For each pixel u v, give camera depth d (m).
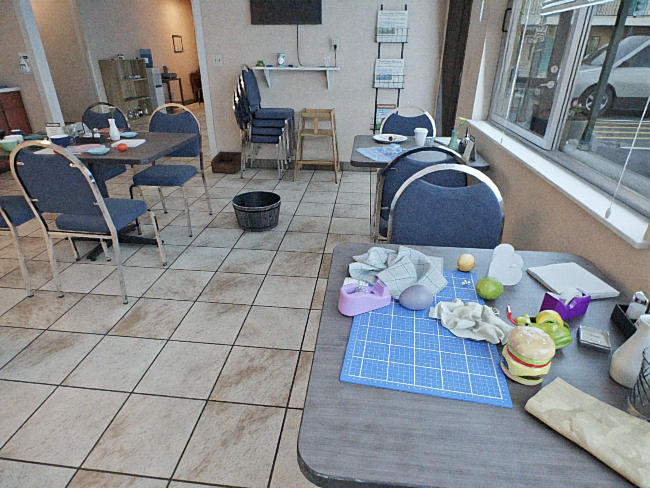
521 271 0.980
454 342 0.794
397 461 0.565
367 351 0.769
